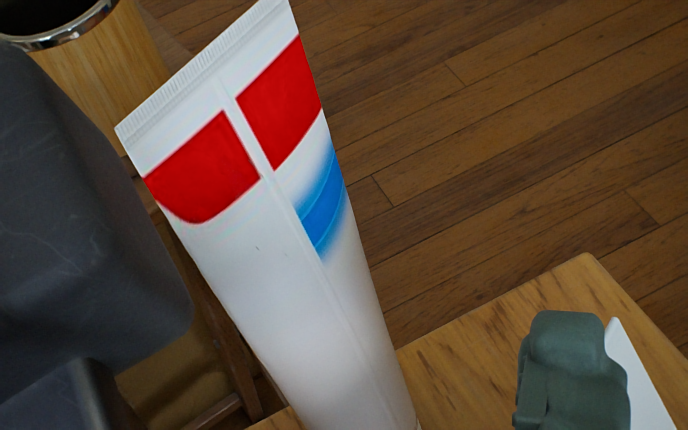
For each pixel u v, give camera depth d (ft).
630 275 4.224
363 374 0.967
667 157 4.618
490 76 5.310
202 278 2.460
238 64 0.768
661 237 4.318
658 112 4.826
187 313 0.304
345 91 5.527
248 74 0.777
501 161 4.865
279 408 4.207
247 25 0.763
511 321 1.237
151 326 0.290
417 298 4.421
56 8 1.999
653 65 5.057
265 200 0.818
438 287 4.434
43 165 0.256
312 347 0.913
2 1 1.908
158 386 4.051
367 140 5.209
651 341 1.170
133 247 0.267
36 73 0.275
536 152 4.847
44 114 0.265
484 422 1.152
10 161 0.258
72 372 0.282
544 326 0.710
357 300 0.935
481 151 4.945
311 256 0.871
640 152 4.680
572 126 4.906
